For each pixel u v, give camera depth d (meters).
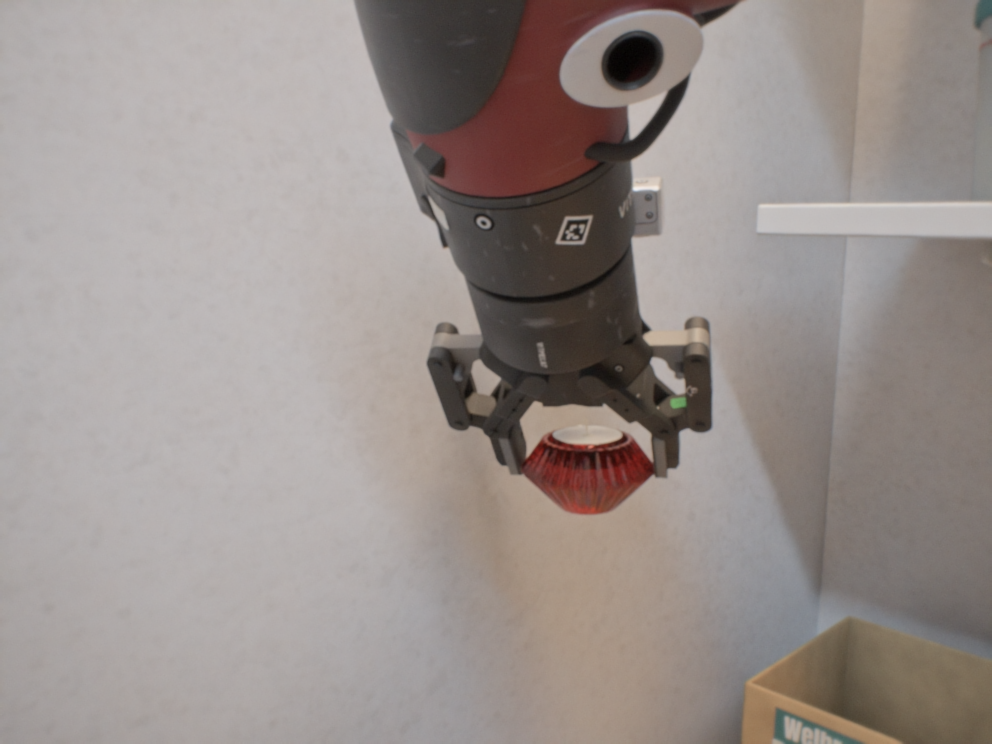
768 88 0.705
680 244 0.654
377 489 0.497
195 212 0.408
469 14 0.270
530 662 0.600
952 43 0.737
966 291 0.748
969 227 0.495
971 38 0.727
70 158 0.370
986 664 0.676
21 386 0.368
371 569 0.501
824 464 0.845
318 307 0.457
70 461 0.385
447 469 0.529
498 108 0.298
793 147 0.740
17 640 0.379
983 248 0.517
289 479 0.458
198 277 0.413
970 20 0.726
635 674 0.683
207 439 0.426
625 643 0.669
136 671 0.416
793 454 0.803
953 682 0.694
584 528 0.621
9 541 0.372
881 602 0.826
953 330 0.758
